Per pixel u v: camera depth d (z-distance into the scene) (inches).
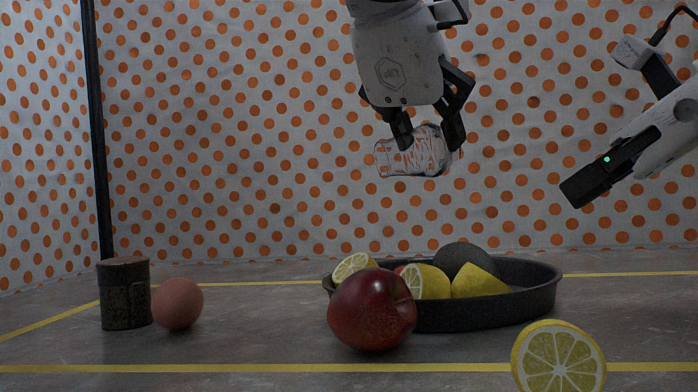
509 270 33.34
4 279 40.14
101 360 24.35
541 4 43.29
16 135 41.90
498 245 44.72
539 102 43.65
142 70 49.60
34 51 44.08
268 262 47.84
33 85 43.79
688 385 17.98
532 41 43.54
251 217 48.39
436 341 24.00
